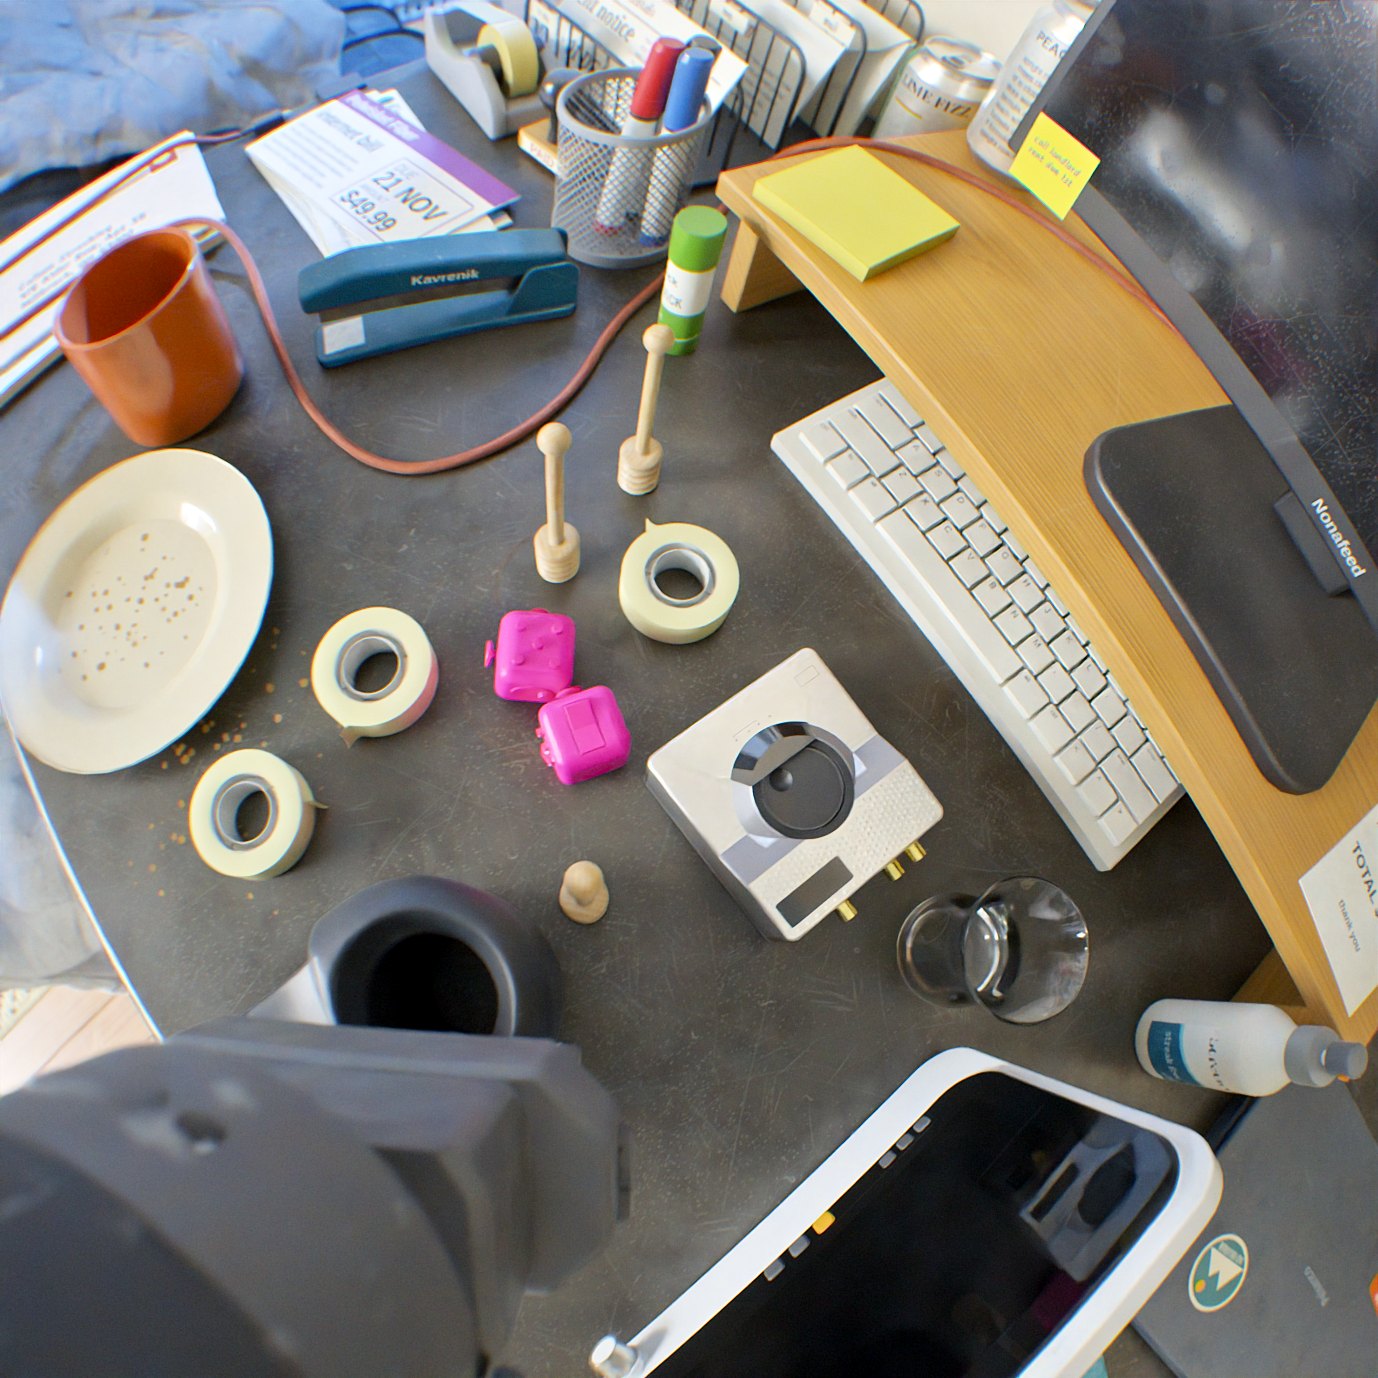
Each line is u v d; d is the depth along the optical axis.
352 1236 0.079
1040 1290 0.211
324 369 0.325
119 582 0.283
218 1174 0.068
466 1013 0.322
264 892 0.301
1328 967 0.345
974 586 0.400
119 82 0.483
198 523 0.294
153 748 0.276
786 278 0.385
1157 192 0.247
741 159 0.401
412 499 0.335
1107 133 0.241
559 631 0.316
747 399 0.389
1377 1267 0.435
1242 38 0.164
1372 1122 0.468
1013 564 0.400
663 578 0.366
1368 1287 0.431
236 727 0.303
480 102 0.336
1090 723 0.410
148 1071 0.078
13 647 0.253
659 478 0.371
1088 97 0.233
